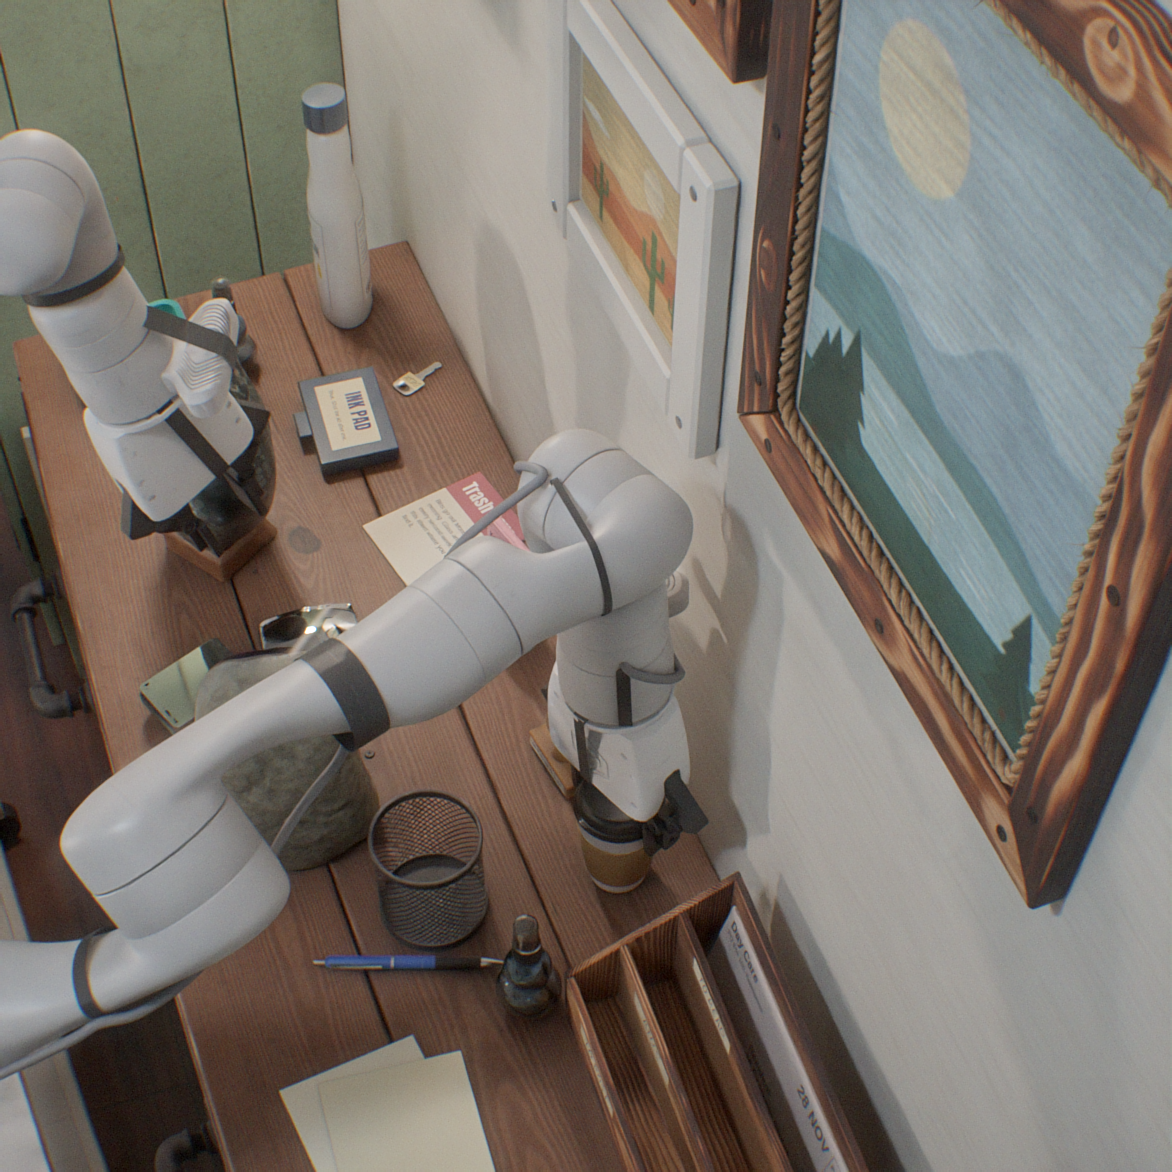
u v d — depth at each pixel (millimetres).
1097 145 619
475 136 1495
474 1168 1241
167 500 1294
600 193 1185
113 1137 2094
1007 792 823
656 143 1024
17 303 2030
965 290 746
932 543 848
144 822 923
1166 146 562
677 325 1078
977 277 733
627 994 1284
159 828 925
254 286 1837
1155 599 650
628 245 1160
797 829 1189
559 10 1121
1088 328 662
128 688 1512
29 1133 1371
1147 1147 808
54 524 1630
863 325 854
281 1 1875
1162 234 597
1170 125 556
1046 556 743
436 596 1008
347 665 982
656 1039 1221
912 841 999
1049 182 658
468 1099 1275
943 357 784
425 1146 1251
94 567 1597
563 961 1355
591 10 1071
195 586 1584
